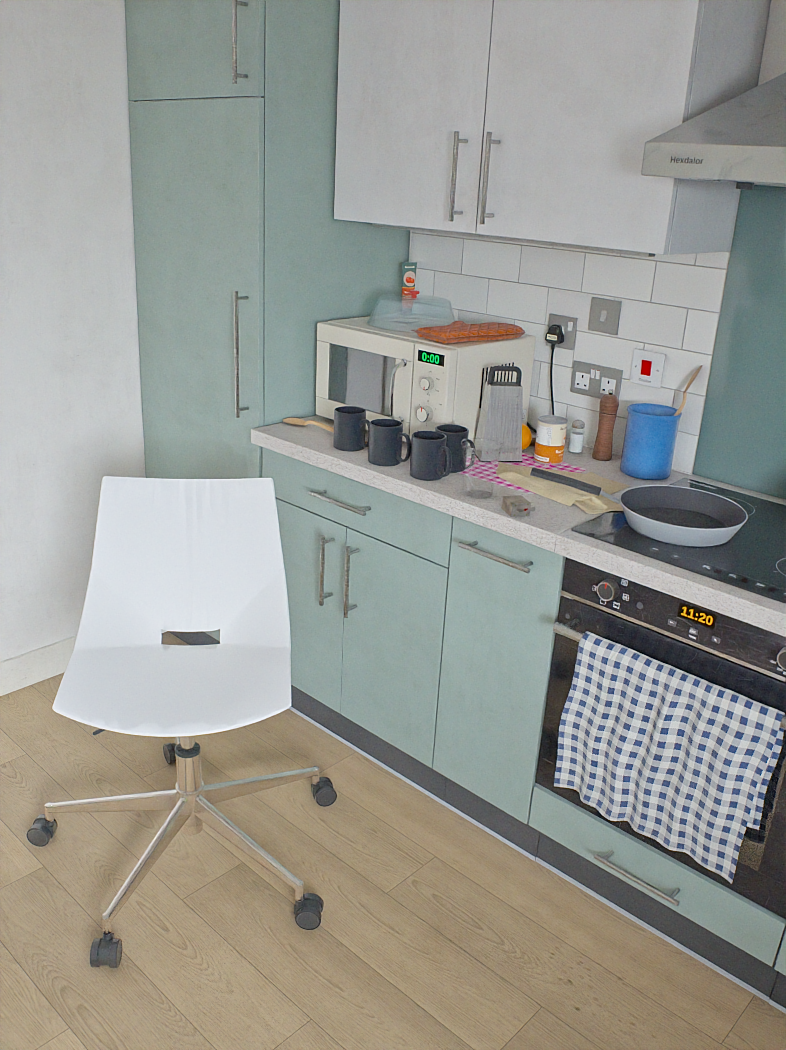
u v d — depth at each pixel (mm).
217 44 2221
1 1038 1699
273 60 2164
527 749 2074
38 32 2317
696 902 1850
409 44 2125
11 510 2664
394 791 2465
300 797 2422
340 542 2355
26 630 2817
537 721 2033
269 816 2345
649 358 2236
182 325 2609
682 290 2142
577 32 1830
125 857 2179
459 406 2252
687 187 1814
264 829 2298
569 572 1877
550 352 2440
